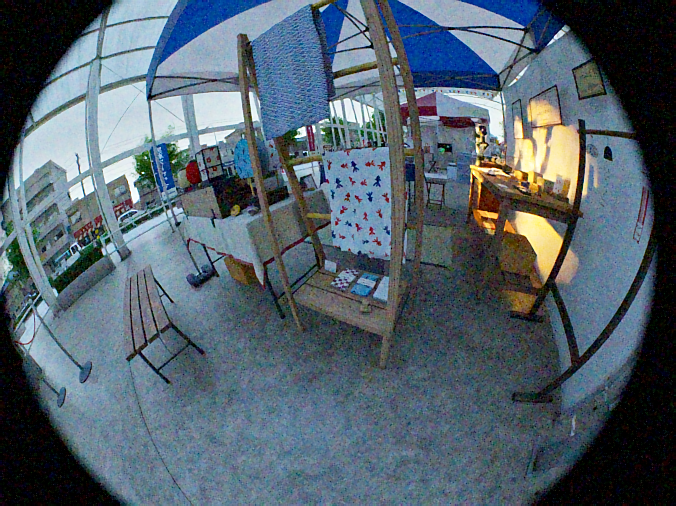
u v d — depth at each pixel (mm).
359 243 748
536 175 745
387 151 515
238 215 891
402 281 882
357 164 600
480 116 3091
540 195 544
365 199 636
